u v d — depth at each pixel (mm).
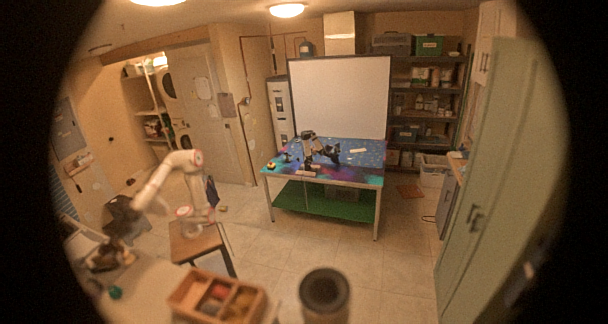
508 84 893
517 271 747
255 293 962
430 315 1616
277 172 2335
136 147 3987
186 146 3943
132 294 1001
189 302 969
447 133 3326
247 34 2970
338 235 2460
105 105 3358
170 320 894
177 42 2633
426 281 1880
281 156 2654
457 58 2477
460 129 2740
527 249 692
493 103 1045
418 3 2080
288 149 2812
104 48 2180
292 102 2965
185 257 1434
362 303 1778
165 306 954
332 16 2635
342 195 2582
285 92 3222
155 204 1097
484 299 906
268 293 1923
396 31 2719
